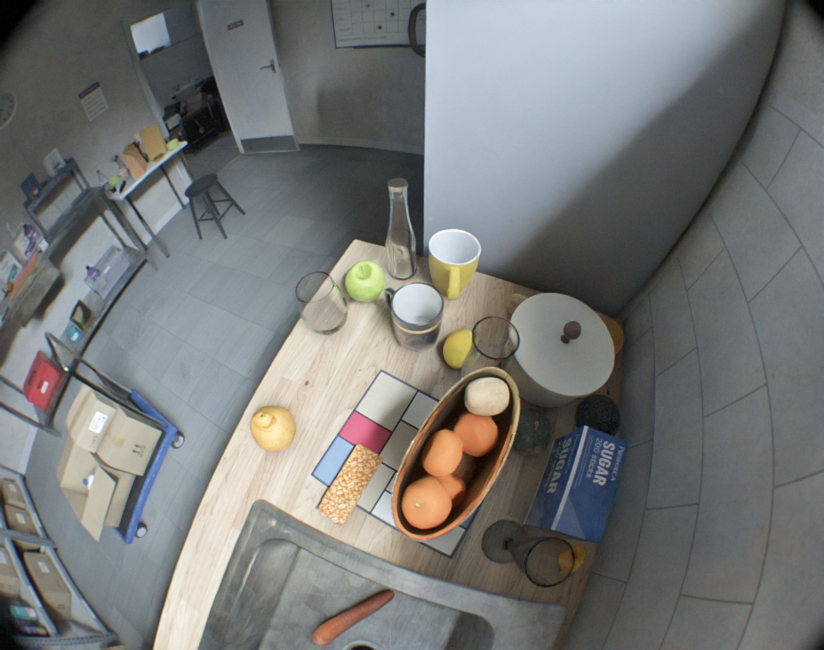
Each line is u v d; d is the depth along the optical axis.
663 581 0.182
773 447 0.127
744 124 0.172
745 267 0.212
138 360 1.473
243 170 2.612
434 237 0.507
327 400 0.469
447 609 0.422
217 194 2.398
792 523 0.072
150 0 0.672
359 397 0.472
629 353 0.486
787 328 0.140
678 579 0.164
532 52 0.254
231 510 0.367
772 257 0.166
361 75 2.031
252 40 1.614
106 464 0.807
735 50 0.104
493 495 0.395
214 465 1.198
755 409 0.165
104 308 1.460
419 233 1.987
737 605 0.077
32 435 1.002
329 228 2.027
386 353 0.513
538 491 0.383
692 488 0.217
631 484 0.338
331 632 0.363
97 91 0.871
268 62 1.834
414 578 0.331
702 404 0.252
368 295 0.517
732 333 0.226
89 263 1.519
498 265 0.597
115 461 0.812
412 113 2.256
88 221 1.382
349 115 2.428
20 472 0.772
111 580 0.715
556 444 0.411
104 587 0.666
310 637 0.375
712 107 0.188
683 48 0.152
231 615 0.273
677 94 0.207
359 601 0.428
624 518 0.315
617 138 0.302
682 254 0.362
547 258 0.532
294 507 0.380
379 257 0.627
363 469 0.400
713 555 0.140
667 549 0.206
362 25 1.592
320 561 0.467
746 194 0.204
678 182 0.301
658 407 0.345
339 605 0.421
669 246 0.389
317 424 0.448
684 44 0.147
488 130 0.374
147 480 0.969
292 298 1.709
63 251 1.218
